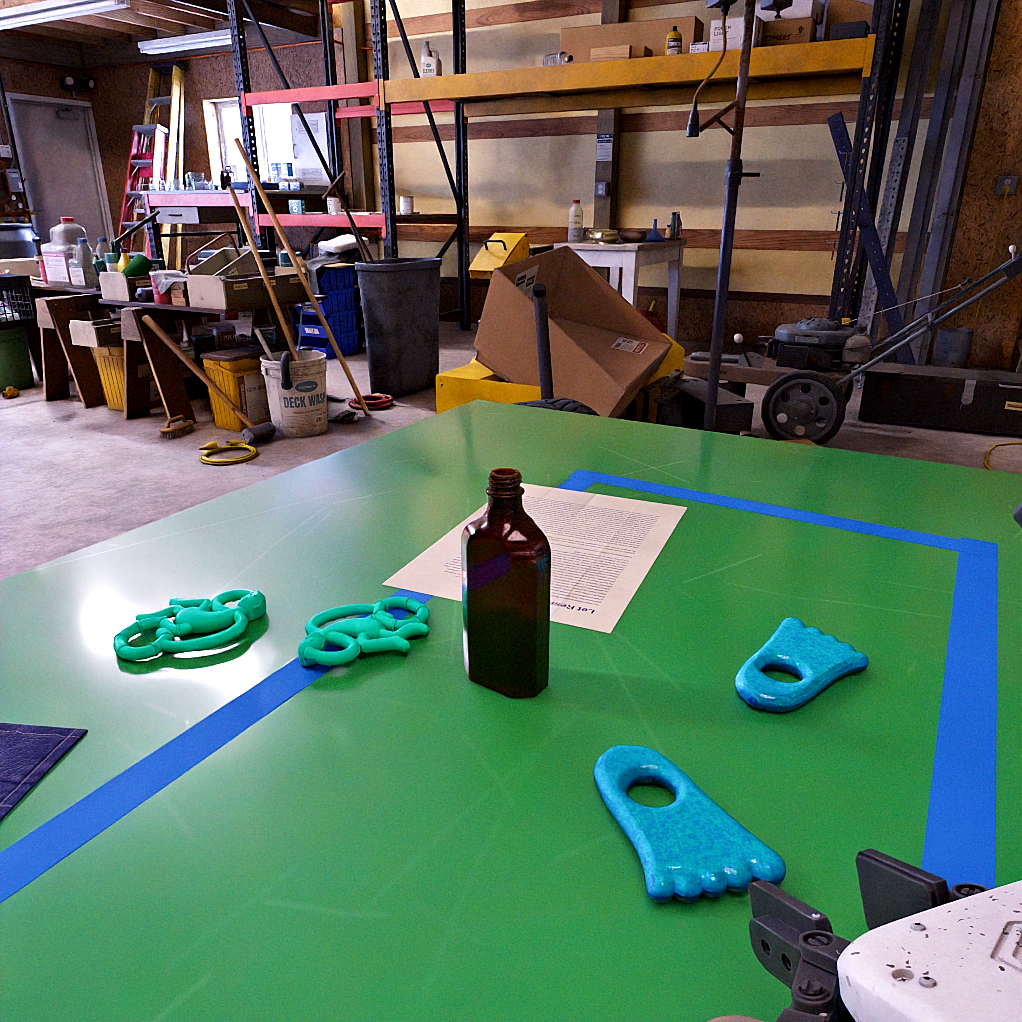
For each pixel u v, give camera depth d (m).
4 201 7.912
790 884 0.383
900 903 0.288
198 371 3.653
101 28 7.624
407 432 1.146
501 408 1.281
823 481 0.942
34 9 5.622
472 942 0.353
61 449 3.514
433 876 0.388
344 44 6.805
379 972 0.339
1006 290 5.055
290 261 4.052
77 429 3.827
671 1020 0.319
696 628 0.615
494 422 1.198
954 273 5.163
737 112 2.085
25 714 0.512
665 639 0.600
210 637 0.579
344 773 0.458
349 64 6.843
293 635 0.605
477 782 0.451
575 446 1.079
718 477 0.956
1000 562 0.728
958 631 0.610
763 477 0.956
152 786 0.448
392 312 4.255
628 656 0.577
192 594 0.669
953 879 0.386
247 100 5.917
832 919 0.365
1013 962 0.199
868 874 0.303
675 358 3.326
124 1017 0.321
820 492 0.906
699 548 0.758
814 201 5.560
